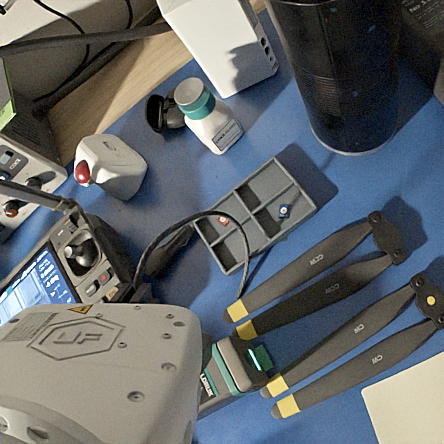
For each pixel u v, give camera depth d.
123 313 0.171
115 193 0.457
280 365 0.353
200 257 0.414
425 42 0.250
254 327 0.367
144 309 0.175
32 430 0.098
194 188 0.429
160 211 0.450
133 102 0.503
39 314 0.175
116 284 0.405
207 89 0.339
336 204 0.340
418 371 0.283
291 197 0.360
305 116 0.364
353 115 0.269
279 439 0.344
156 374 0.124
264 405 0.356
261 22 0.404
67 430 0.090
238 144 0.404
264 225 0.372
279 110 0.381
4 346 0.146
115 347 0.139
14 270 0.474
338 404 0.319
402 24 0.266
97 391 0.113
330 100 0.260
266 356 0.355
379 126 0.283
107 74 0.544
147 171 0.469
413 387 0.283
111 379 0.120
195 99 0.331
